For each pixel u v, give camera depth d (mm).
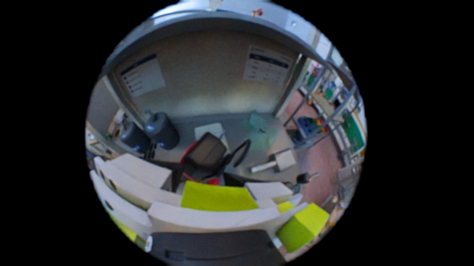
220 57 229
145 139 317
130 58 111
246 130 435
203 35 151
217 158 93
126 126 236
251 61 248
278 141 414
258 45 190
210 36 158
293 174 324
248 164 349
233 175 103
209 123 444
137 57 126
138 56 126
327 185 824
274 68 267
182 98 352
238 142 398
